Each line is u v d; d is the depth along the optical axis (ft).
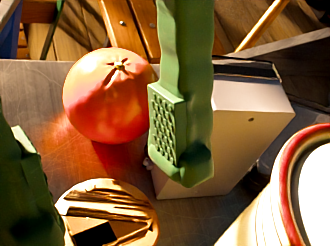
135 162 1.183
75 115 1.052
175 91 0.544
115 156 1.169
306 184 0.698
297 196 0.691
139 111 1.060
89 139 1.170
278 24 8.246
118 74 1.042
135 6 4.280
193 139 0.572
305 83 1.777
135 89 1.049
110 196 1.033
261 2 8.542
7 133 0.418
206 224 1.147
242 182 1.293
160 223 1.094
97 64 1.048
